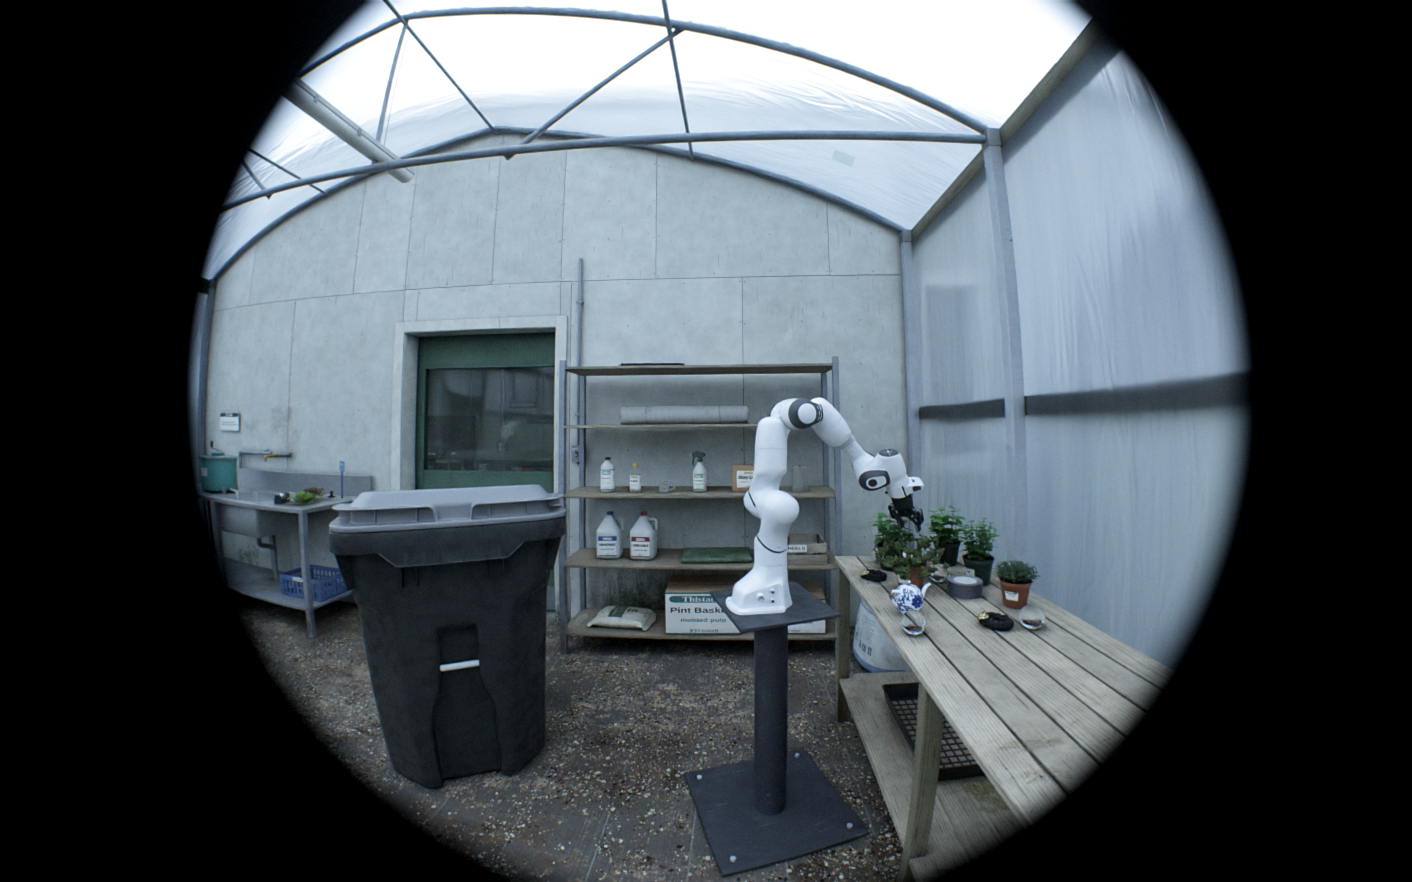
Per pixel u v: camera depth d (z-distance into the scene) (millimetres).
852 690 1909
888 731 1606
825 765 1710
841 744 1838
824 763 1722
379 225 3365
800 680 2387
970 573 1649
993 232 1968
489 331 3330
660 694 2264
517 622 1660
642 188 3287
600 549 2818
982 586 1535
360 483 3198
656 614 2975
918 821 1009
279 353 3342
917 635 1270
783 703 1482
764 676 1481
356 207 3386
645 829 1383
